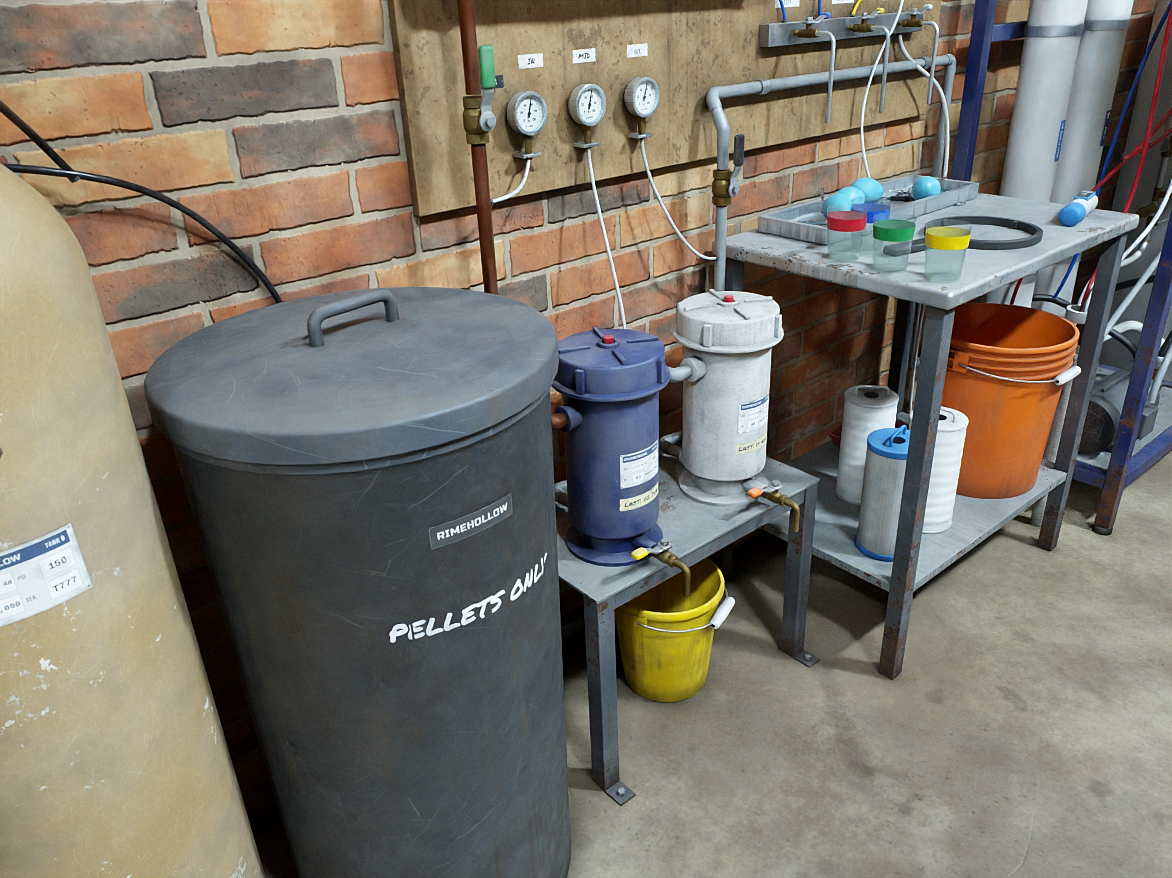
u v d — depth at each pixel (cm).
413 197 138.7
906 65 202.5
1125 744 167.0
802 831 152.7
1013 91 246.3
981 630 197.4
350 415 90.9
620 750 170.4
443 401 93.6
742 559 225.2
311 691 106.8
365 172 133.2
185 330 123.6
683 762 167.2
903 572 173.4
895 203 202.0
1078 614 201.0
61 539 81.5
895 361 239.6
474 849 121.9
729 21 167.8
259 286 128.3
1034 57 217.6
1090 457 232.1
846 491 204.2
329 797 115.3
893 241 154.3
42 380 77.4
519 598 111.4
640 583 149.4
